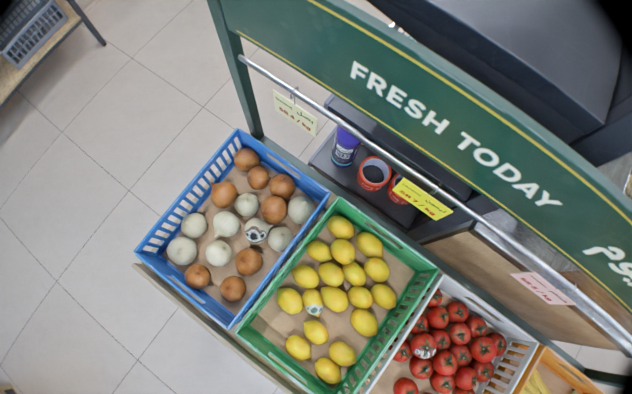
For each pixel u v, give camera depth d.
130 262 1.517
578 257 0.408
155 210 1.575
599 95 0.290
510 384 0.666
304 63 0.460
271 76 0.575
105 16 1.851
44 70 1.763
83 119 1.686
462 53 0.340
